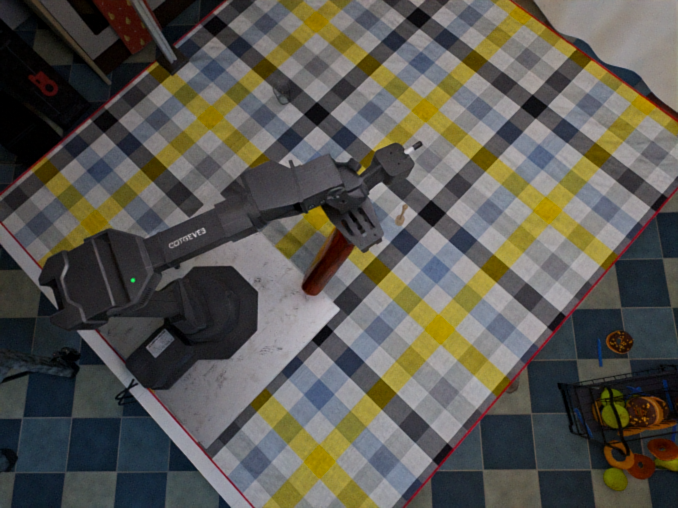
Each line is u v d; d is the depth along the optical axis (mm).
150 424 1687
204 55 1101
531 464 1614
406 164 594
